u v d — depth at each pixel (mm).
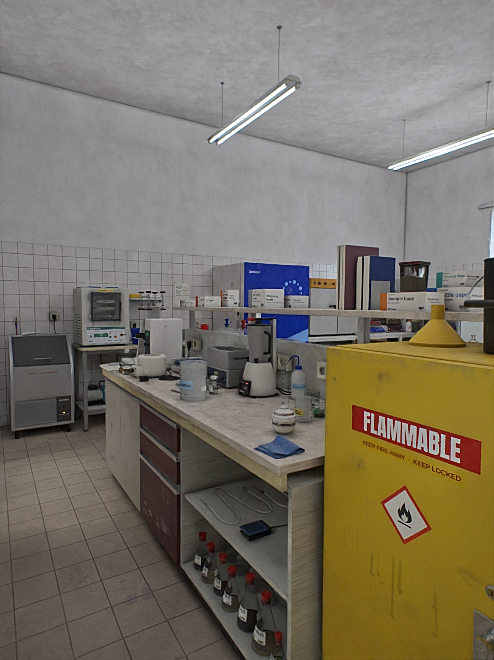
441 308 1283
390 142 6379
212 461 2108
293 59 4245
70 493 3074
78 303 4635
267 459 1293
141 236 5408
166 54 4176
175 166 5584
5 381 4727
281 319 5460
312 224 6801
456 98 5048
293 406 1962
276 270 5376
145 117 5350
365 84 4718
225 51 4118
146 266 5455
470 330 6421
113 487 3172
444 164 7207
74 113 4935
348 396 1195
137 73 4521
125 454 2841
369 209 7421
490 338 1073
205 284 5894
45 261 4858
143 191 5389
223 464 2141
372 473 1128
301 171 6628
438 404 955
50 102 4806
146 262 5452
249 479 2209
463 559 917
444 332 1256
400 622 1067
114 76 4587
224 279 5581
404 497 1041
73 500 2965
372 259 1865
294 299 2433
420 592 1013
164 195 5531
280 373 2427
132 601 1973
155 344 2944
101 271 5176
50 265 4887
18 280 4734
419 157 5365
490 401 856
